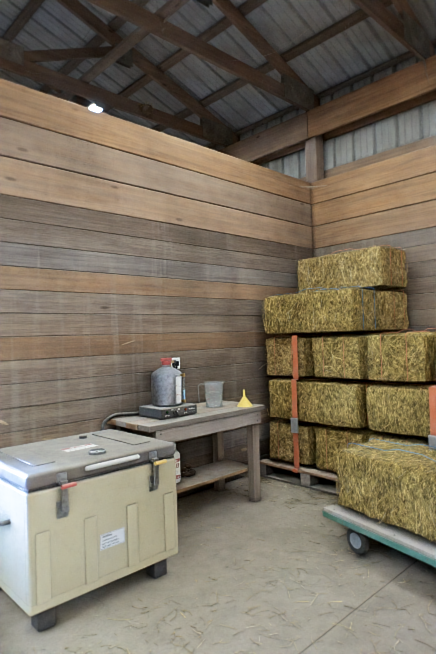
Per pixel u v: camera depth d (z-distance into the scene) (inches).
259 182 174.08
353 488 103.19
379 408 133.21
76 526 82.77
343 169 193.35
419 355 125.41
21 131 114.42
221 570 98.38
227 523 122.96
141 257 137.00
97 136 128.66
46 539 78.81
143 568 100.30
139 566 91.26
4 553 84.59
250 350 167.32
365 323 143.83
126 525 89.63
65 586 81.00
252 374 167.51
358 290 142.13
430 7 156.43
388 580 92.34
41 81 168.77
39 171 117.12
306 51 182.90
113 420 123.59
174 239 145.56
